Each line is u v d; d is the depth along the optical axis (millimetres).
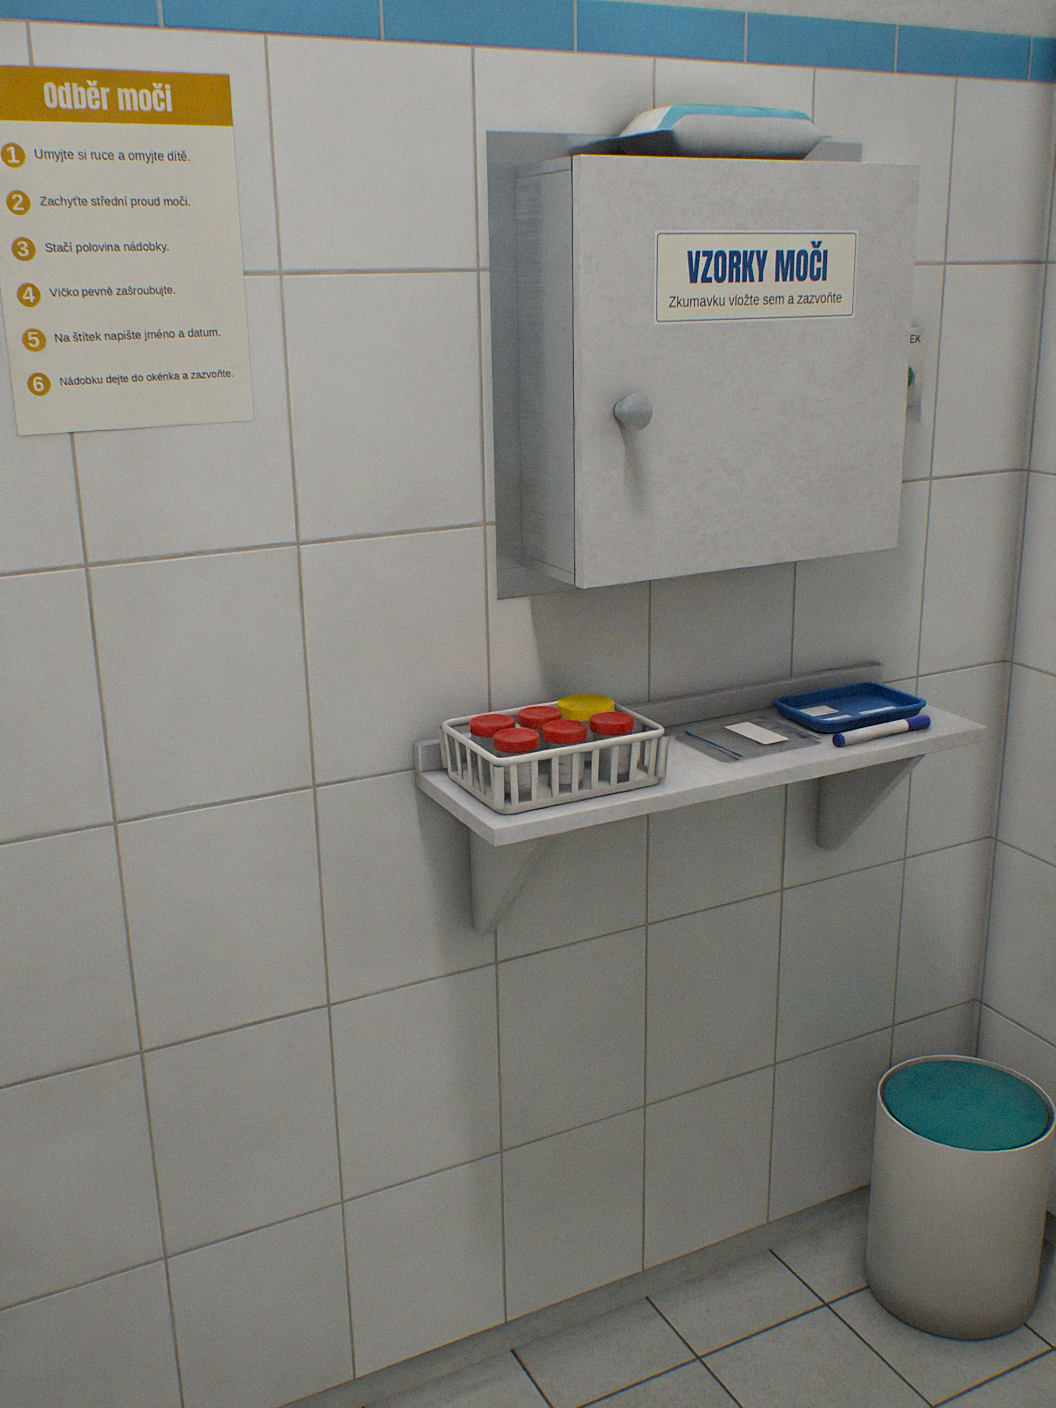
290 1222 1541
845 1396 1667
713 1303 1824
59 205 1169
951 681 1792
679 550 1391
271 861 1417
